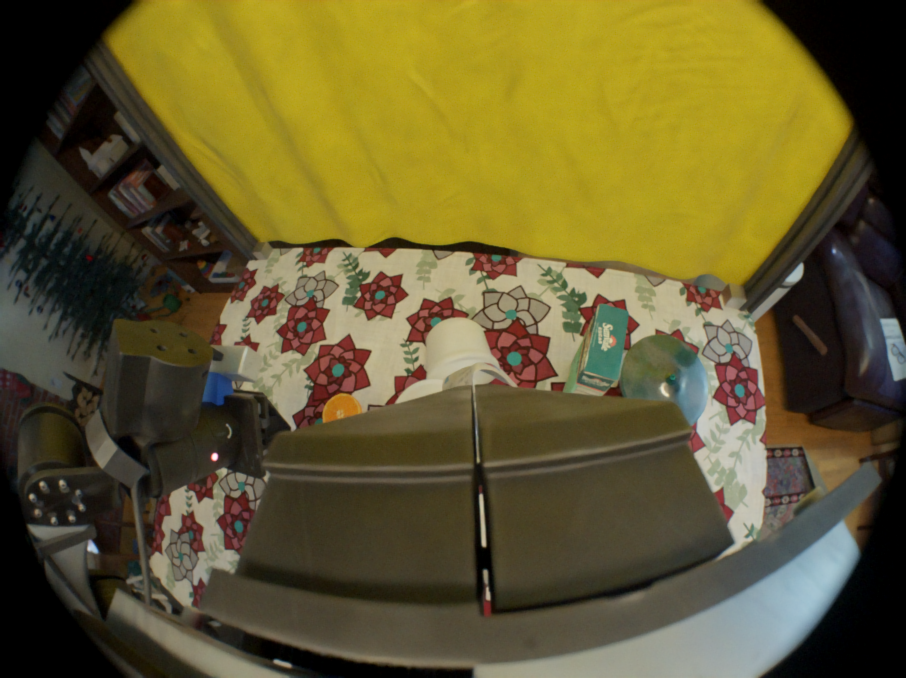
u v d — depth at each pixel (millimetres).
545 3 198
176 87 315
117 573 164
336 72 332
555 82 287
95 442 109
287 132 423
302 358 594
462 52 288
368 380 549
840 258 550
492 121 375
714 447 388
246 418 234
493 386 102
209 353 173
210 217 599
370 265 662
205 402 228
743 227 380
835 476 681
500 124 376
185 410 155
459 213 573
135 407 127
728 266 467
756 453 359
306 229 695
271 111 388
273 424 318
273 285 700
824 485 682
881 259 456
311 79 342
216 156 495
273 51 281
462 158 456
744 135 234
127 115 298
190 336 174
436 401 69
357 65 314
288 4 223
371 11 237
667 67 220
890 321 448
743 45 139
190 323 1792
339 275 667
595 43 225
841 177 157
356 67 317
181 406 150
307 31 268
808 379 732
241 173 531
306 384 568
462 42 274
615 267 1386
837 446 733
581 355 370
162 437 144
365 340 584
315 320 627
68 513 80
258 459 234
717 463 376
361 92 357
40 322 1158
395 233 674
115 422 116
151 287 2177
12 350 876
